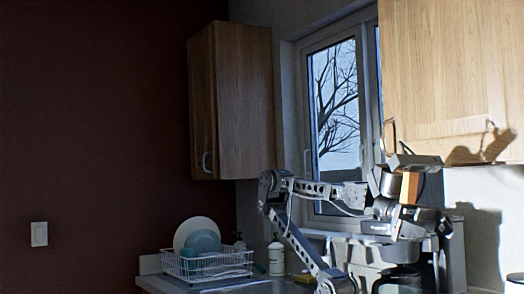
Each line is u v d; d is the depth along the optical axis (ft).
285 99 8.096
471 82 3.667
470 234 4.981
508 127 3.413
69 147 8.163
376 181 3.563
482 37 3.582
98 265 8.265
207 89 7.921
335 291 3.985
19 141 7.808
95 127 8.385
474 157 3.649
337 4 6.789
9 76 7.799
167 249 8.200
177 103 9.125
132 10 8.827
